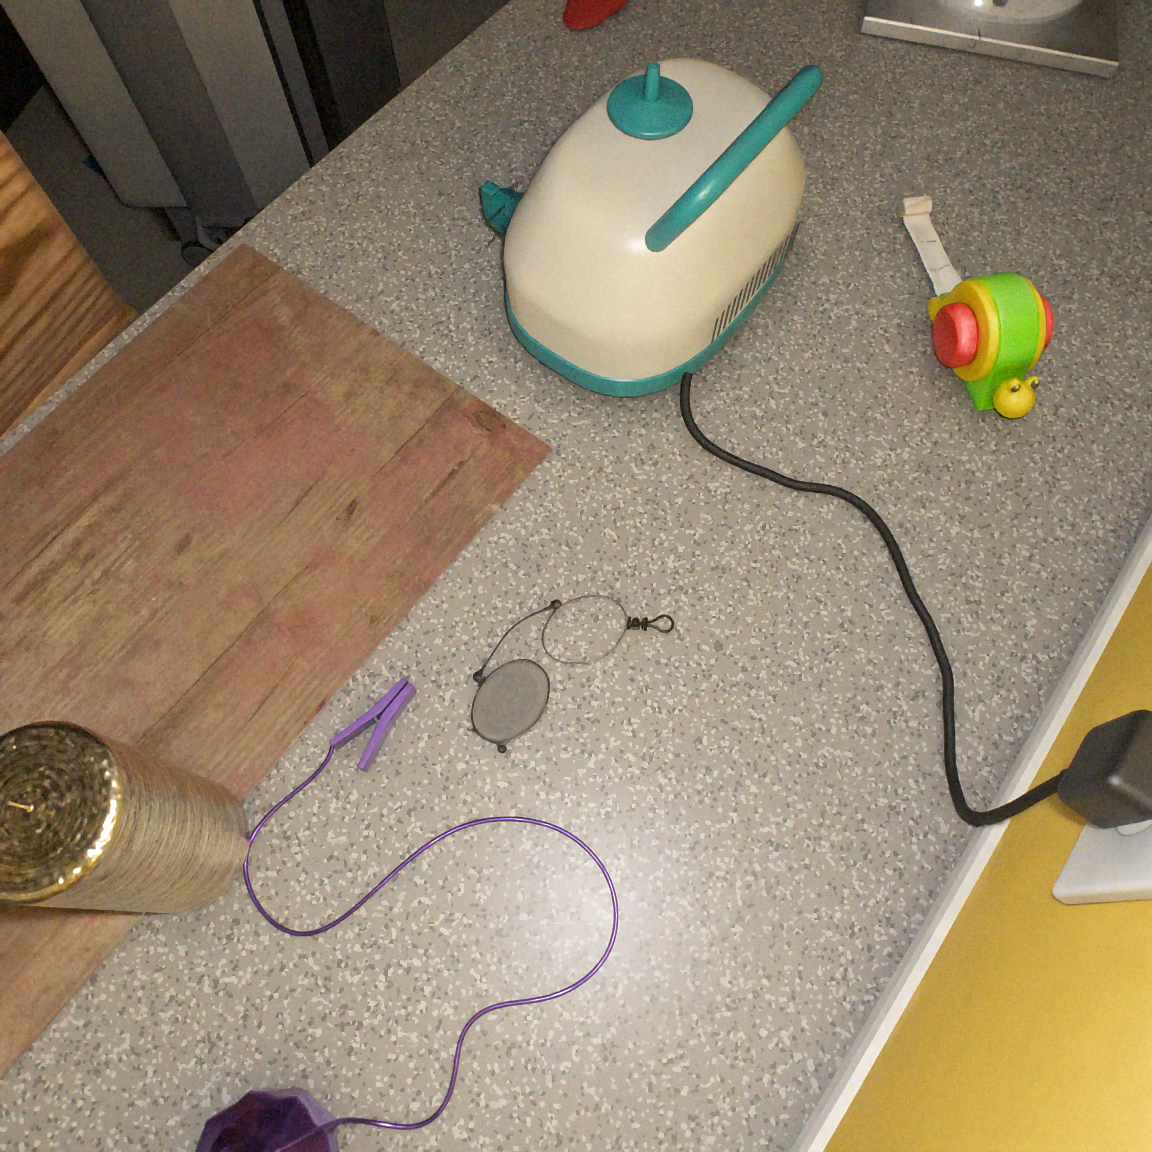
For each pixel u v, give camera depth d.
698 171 0.487
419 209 0.637
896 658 0.511
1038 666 0.509
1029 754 0.476
